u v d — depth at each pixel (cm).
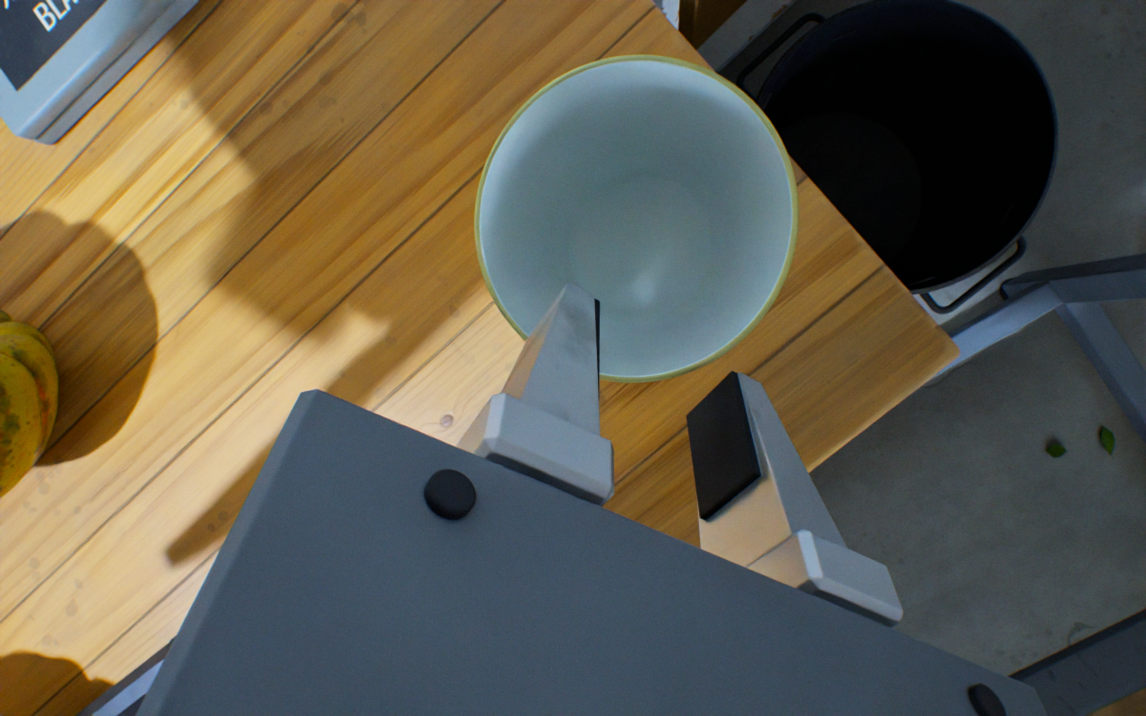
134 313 27.1
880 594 11.7
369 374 25.7
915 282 71.1
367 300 25.5
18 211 27.8
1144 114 89.5
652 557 8.9
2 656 28.9
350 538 6.8
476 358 25.0
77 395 27.7
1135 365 78.9
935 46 72.2
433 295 25.1
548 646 7.2
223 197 26.3
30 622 28.6
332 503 7.0
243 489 26.7
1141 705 22.6
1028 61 64.8
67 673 28.4
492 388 24.9
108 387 27.5
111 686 28.1
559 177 21.0
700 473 15.3
